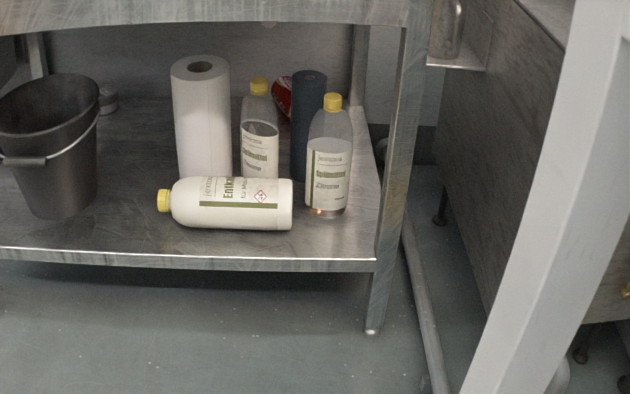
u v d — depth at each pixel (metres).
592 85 0.243
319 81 1.012
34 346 1.003
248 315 1.110
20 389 0.919
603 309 0.864
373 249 0.973
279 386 0.981
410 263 1.155
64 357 0.992
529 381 0.360
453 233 1.323
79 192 0.993
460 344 1.062
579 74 0.255
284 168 1.152
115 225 0.995
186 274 1.190
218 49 1.340
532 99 0.731
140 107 1.336
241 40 1.328
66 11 0.672
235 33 1.317
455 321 1.109
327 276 1.203
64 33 1.291
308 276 1.201
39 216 0.995
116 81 1.378
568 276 0.300
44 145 0.877
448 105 1.155
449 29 0.897
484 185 0.936
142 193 1.072
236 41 1.330
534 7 0.738
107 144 1.205
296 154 1.086
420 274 1.121
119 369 0.985
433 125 1.472
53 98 1.043
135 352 1.020
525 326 0.324
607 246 0.288
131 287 1.151
